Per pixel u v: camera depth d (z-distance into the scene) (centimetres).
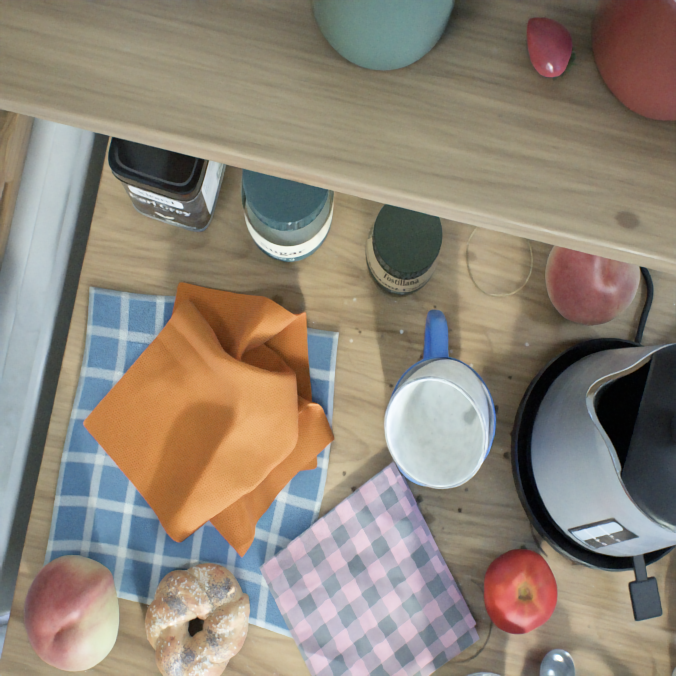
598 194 50.8
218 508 89.3
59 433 91.3
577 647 90.4
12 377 93.8
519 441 90.3
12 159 92.8
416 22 46.1
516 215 50.6
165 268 93.5
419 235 84.4
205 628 87.3
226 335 92.1
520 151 51.0
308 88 51.0
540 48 49.3
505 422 92.7
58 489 90.4
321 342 92.8
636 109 50.6
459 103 51.2
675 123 51.4
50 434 91.3
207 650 86.6
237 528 90.4
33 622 82.3
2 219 93.4
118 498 90.6
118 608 86.2
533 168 50.9
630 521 74.0
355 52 49.5
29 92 50.6
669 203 50.9
